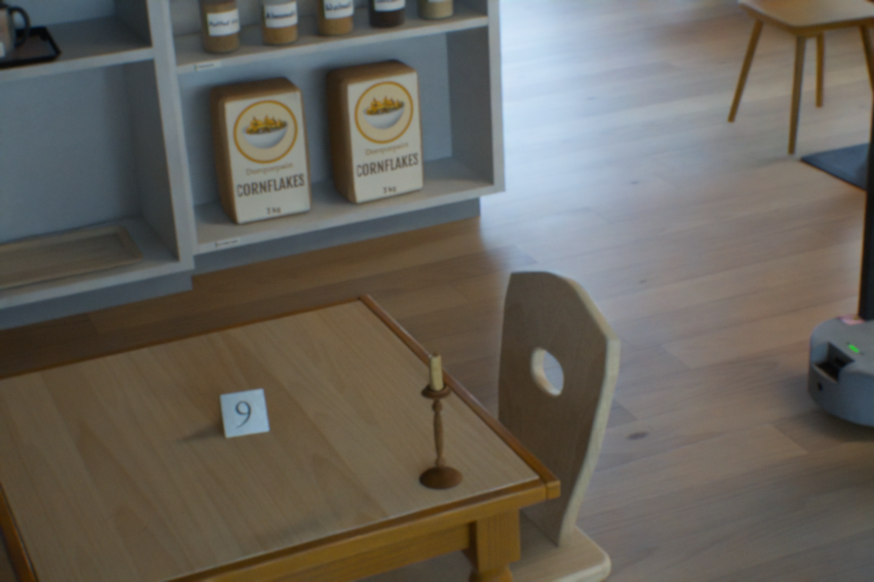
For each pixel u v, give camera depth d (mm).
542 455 2532
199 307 4492
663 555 3267
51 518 2101
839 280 4465
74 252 4583
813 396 3780
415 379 2417
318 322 2618
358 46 4924
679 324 4253
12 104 4551
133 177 4783
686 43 6731
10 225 4682
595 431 2394
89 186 4736
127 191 4791
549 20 7173
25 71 4115
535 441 2549
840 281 4459
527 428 2569
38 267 4493
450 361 4114
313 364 2479
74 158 4686
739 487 3493
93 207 4766
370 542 2040
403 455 2210
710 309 4330
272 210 4739
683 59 6516
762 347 4107
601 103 6032
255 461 2213
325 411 2337
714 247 4719
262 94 4595
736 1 7333
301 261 4762
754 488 3486
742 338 4160
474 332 4265
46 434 2311
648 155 5478
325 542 2019
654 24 7031
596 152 5530
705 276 4531
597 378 2372
